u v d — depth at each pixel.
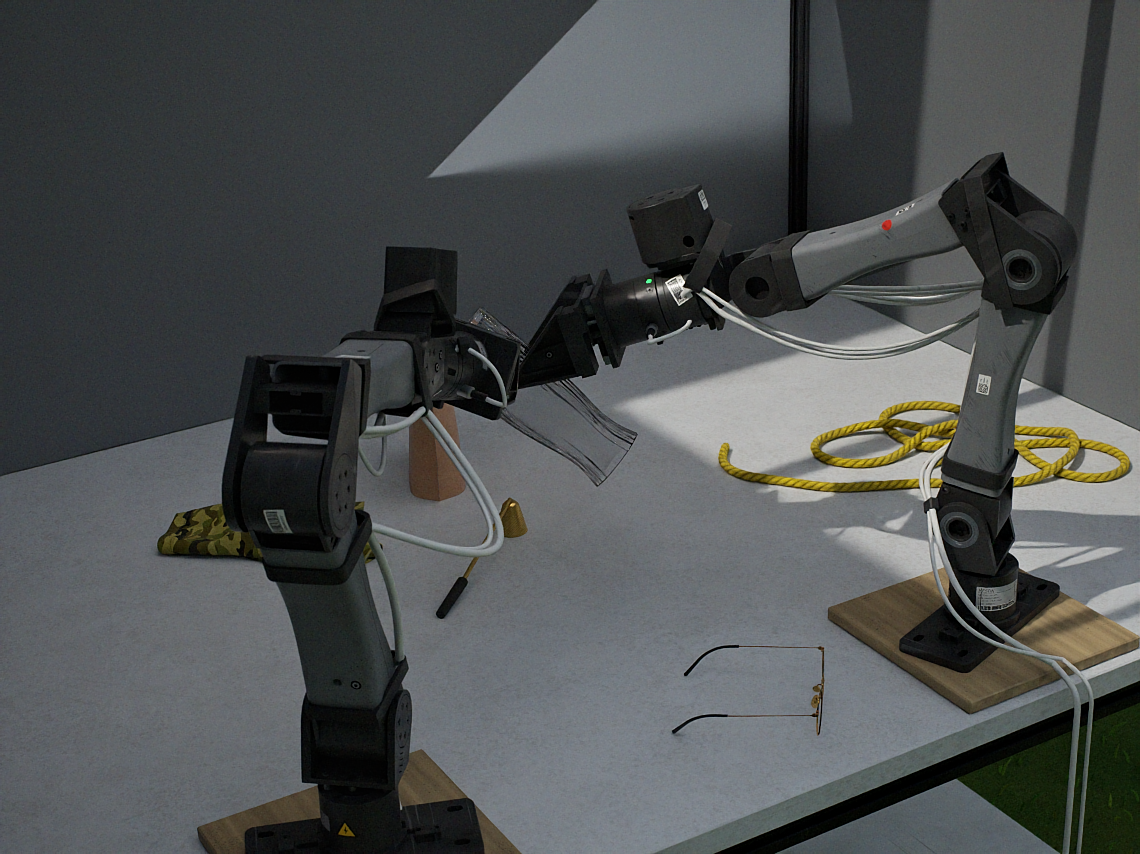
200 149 2.276
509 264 2.550
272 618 1.948
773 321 2.649
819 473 2.205
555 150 2.527
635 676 1.819
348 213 2.404
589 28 2.490
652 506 2.145
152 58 2.209
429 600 1.969
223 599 1.988
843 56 2.596
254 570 2.044
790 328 2.623
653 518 2.118
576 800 1.641
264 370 1.378
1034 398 2.375
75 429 2.316
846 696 1.773
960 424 1.763
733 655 1.847
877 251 1.727
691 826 1.601
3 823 1.643
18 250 2.205
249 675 1.849
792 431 2.314
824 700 1.768
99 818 1.644
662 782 1.660
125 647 1.906
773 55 2.654
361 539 1.394
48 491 2.242
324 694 1.480
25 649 1.911
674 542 2.064
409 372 1.526
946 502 1.799
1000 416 1.740
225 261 2.341
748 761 1.684
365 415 1.399
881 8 2.503
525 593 1.975
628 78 2.546
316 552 1.356
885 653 1.829
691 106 2.613
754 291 1.812
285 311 2.406
